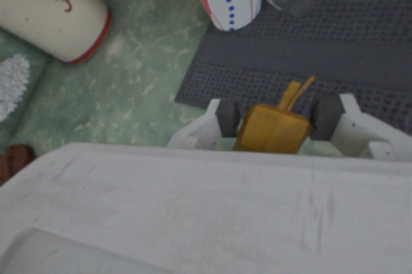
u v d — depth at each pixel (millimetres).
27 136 324
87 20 264
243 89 179
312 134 83
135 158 66
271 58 175
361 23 151
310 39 164
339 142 78
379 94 135
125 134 232
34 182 68
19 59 252
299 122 76
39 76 353
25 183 68
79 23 259
